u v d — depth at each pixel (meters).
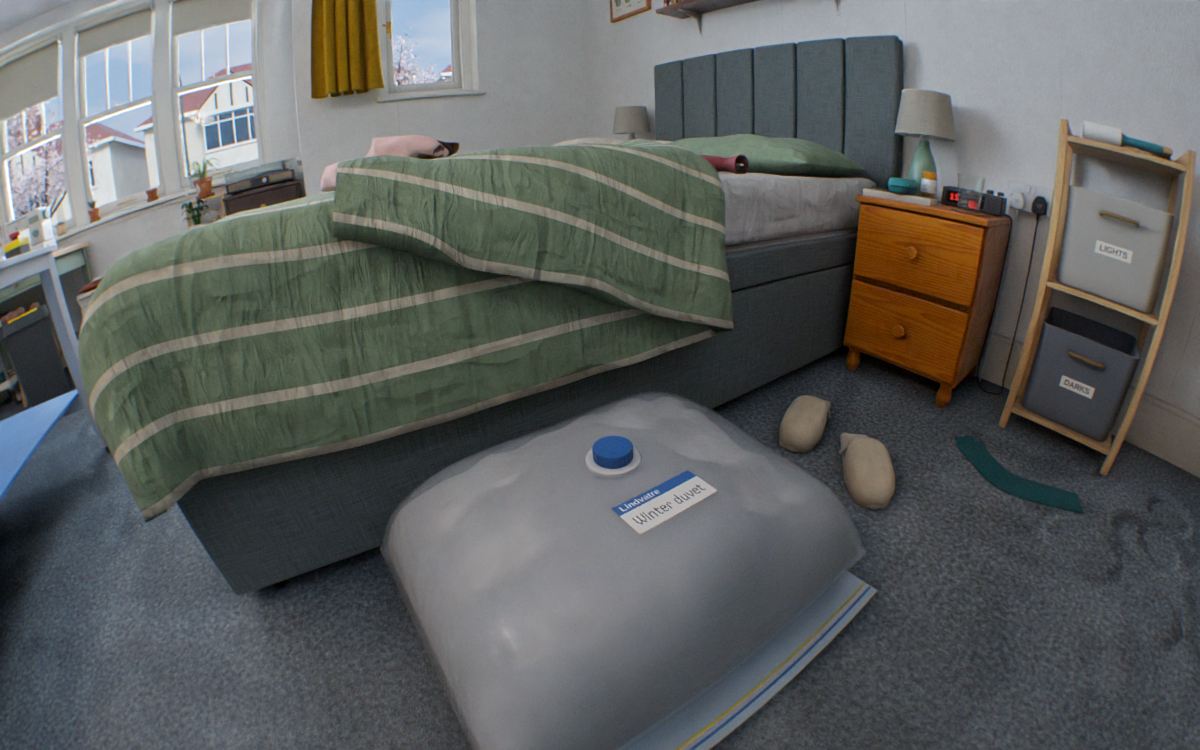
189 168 1.986
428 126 2.229
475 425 0.776
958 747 0.392
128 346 0.391
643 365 0.953
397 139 0.972
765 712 0.506
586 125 2.758
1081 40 0.689
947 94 1.029
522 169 0.666
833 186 1.202
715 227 0.846
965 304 1.004
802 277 1.182
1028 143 0.969
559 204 0.679
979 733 0.399
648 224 0.778
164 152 1.942
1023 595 0.581
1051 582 0.585
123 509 0.790
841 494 0.894
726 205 0.975
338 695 0.512
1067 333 0.847
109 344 0.373
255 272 0.492
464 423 0.762
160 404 0.428
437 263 0.637
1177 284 0.690
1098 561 0.587
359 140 2.048
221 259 0.463
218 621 0.582
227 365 0.487
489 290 0.684
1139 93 0.611
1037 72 0.851
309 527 0.648
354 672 0.552
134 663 0.448
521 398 0.811
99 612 0.509
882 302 1.211
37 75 1.064
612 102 2.489
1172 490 0.675
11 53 0.830
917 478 0.911
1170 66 0.491
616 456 0.557
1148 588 0.483
